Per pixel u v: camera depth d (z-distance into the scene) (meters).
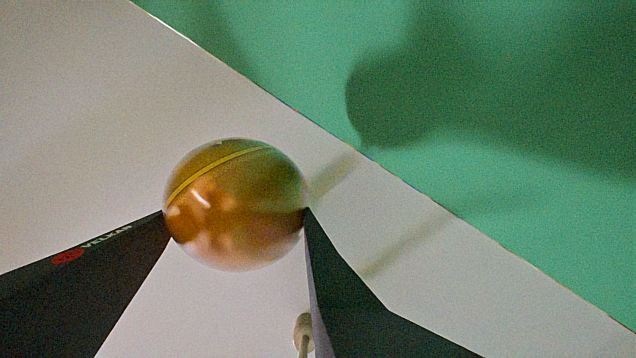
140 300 0.192
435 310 0.184
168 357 0.180
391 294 0.188
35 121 0.243
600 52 0.063
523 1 0.064
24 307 0.055
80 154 0.231
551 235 0.143
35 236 0.209
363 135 0.190
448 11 0.078
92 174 0.224
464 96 0.101
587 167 0.092
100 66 0.261
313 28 0.125
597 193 0.099
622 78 0.065
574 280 0.169
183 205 0.068
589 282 0.159
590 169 0.092
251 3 0.141
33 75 0.260
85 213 0.214
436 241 0.199
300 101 0.213
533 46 0.071
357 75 0.134
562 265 0.163
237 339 0.182
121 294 0.080
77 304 0.066
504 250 0.195
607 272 0.138
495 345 0.176
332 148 0.225
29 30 0.279
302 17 0.123
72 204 0.216
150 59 0.262
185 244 0.075
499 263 0.192
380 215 0.206
